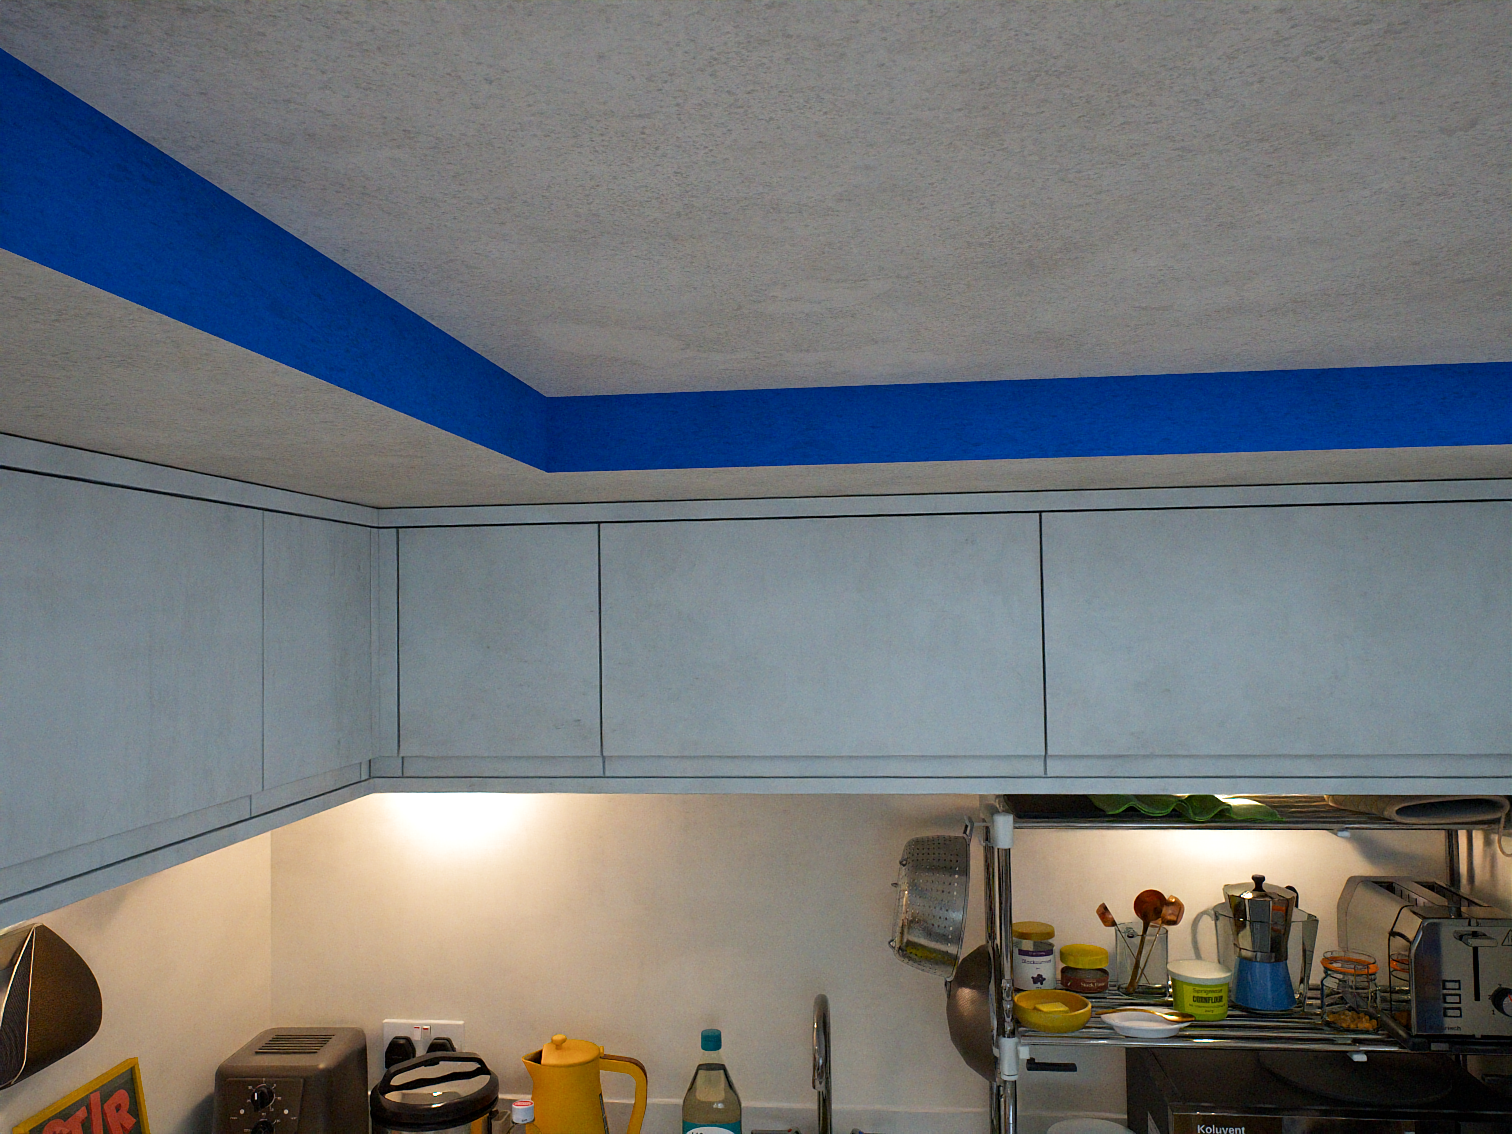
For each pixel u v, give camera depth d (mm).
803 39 506
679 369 1191
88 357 710
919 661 1624
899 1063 1964
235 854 1987
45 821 1021
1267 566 1577
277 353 731
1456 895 1709
